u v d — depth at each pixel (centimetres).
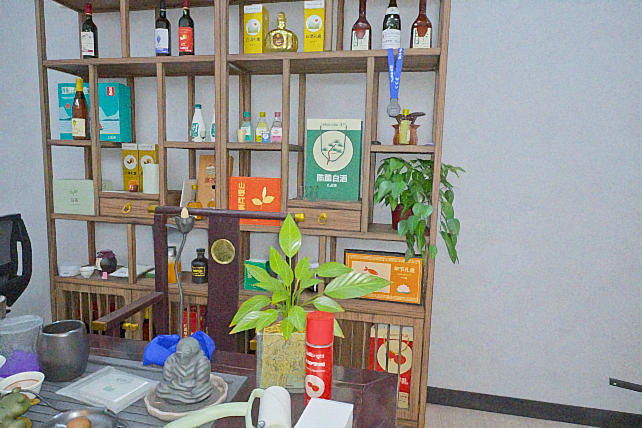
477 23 186.7
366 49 179.9
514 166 190.2
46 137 205.9
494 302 199.1
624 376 190.5
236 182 189.7
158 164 199.4
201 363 76.6
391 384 88.0
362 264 187.9
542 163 187.6
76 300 231.5
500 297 198.2
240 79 209.3
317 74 204.5
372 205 202.4
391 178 173.2
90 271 212.9
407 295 184.4
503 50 185.7
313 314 77.5
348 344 214.7
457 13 188.0
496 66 187.1
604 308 189.0
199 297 198.3
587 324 191.3
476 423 195.1
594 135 181.9
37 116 241.8
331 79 203.4
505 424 194.9
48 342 83.9
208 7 212.4
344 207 178.0
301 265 92.4
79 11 222.3
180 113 222.5
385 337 197.4
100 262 218.0
